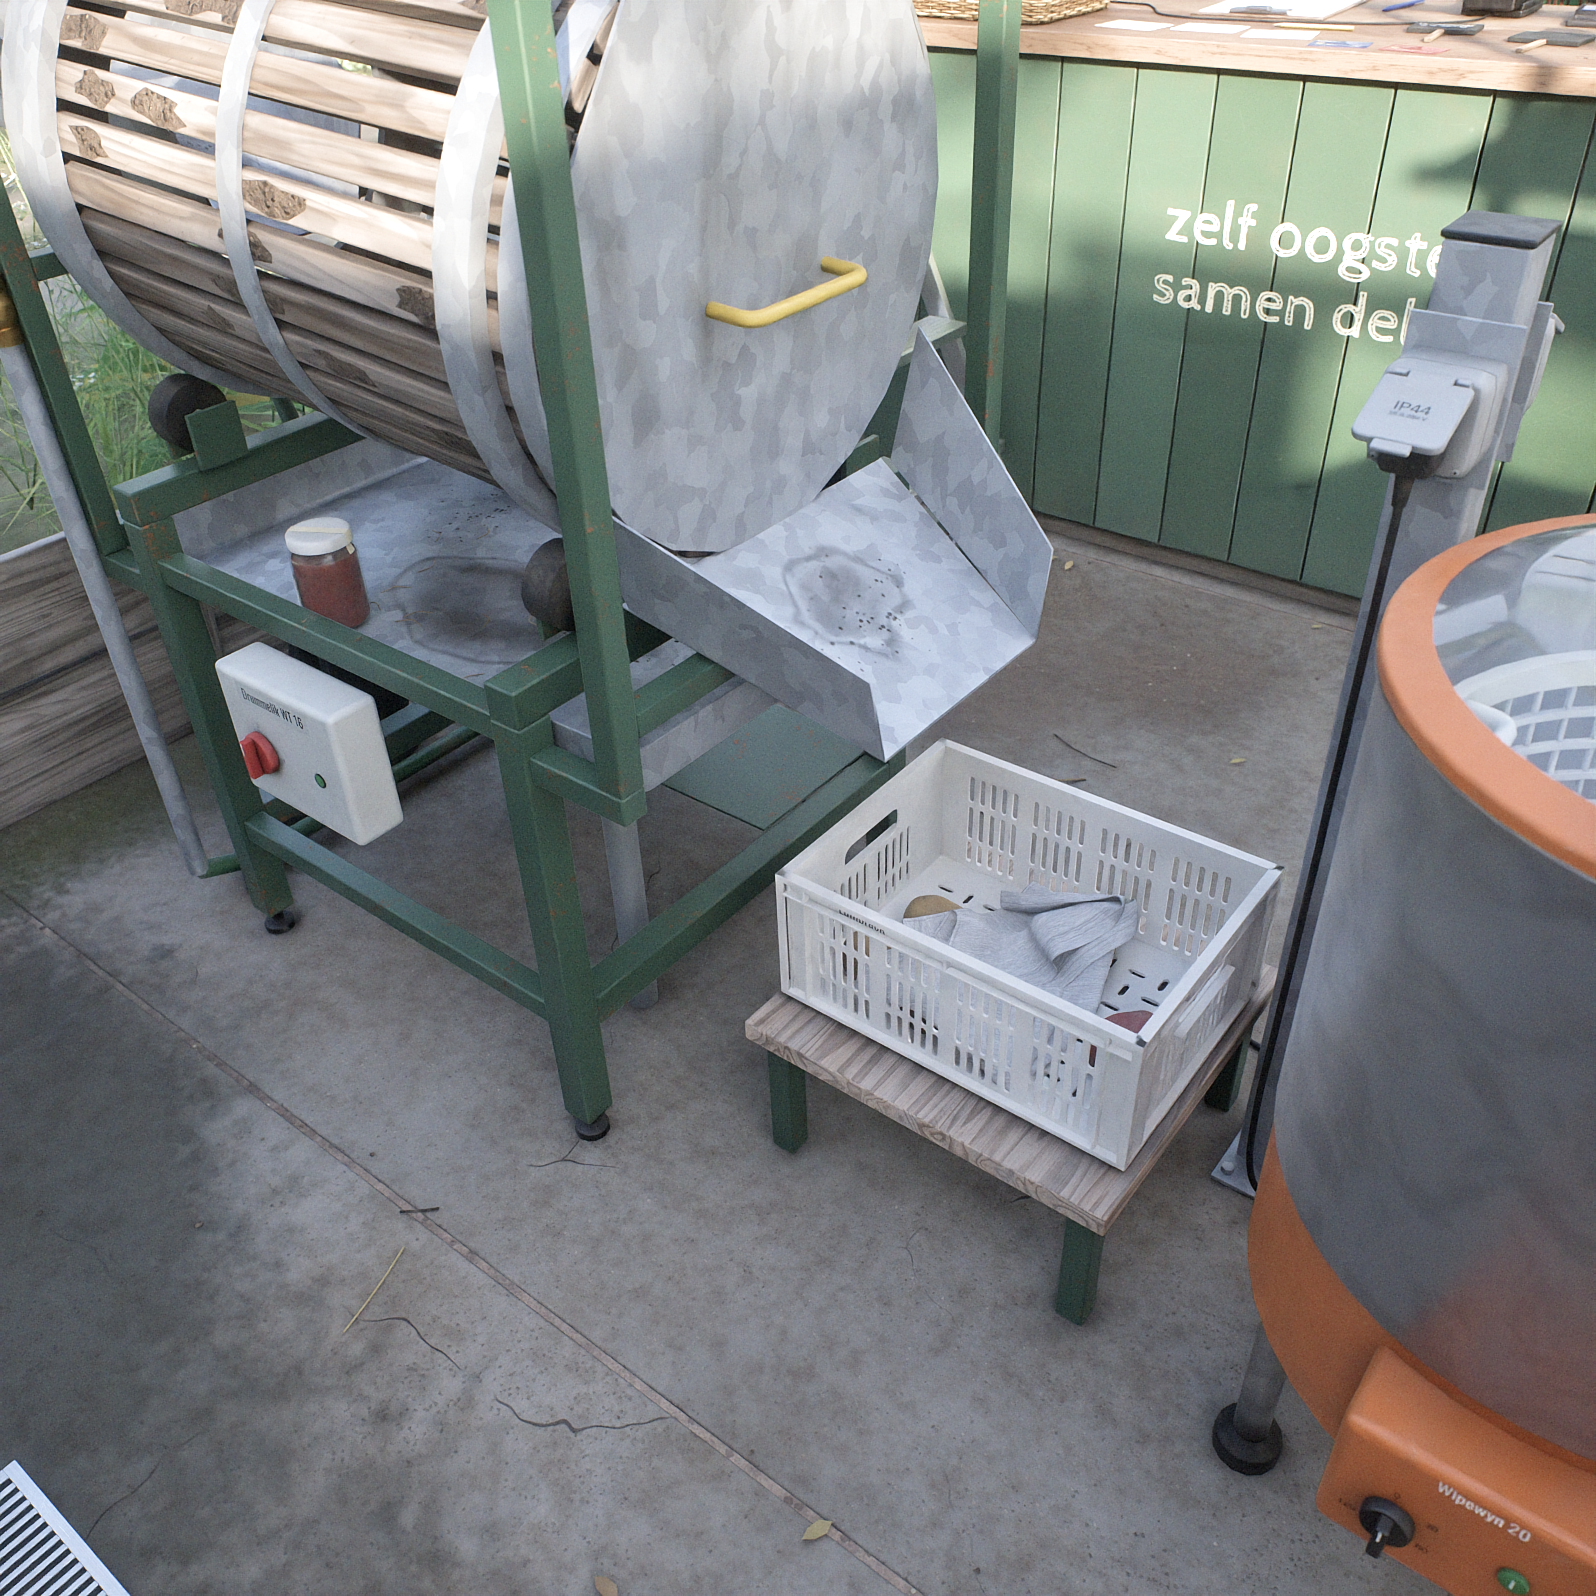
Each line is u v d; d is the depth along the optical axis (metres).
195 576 1.532
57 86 1.315
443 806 2.127
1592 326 2.028
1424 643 0.820
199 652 1.650
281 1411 1.334
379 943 1.877
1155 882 1.467
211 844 2.069
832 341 1.335
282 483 1.797
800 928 1.421
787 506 1.386
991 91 1.305
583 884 1.964
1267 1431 1.242
